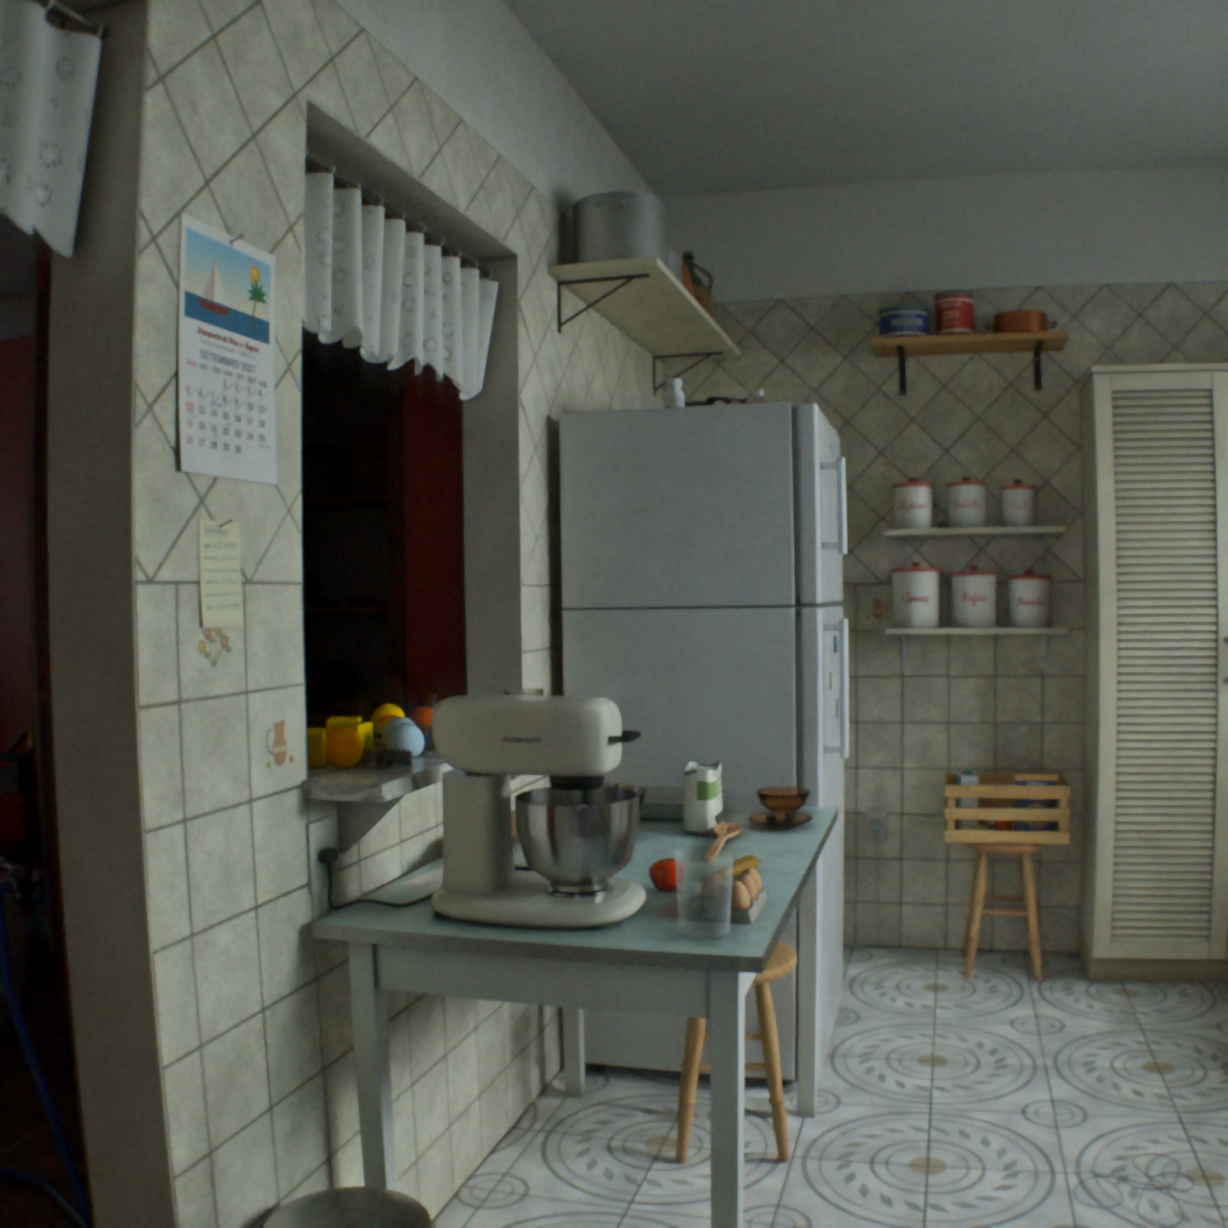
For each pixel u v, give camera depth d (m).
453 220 2.472
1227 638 3.341
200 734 1.550
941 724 3.956
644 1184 2.377
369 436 4.492
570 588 2.938
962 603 3.768
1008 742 3.898
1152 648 3.422
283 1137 1.709
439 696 3.314
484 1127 2.493
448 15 2.333
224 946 1.587
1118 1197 2.205
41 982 3.616
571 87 3.159
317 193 1.971
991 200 3.849
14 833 3.660
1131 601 3.429
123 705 1.426
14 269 4.590
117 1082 1.455
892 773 4.005
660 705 2.887
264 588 1.710
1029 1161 2.395
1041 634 3.845
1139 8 2.607
